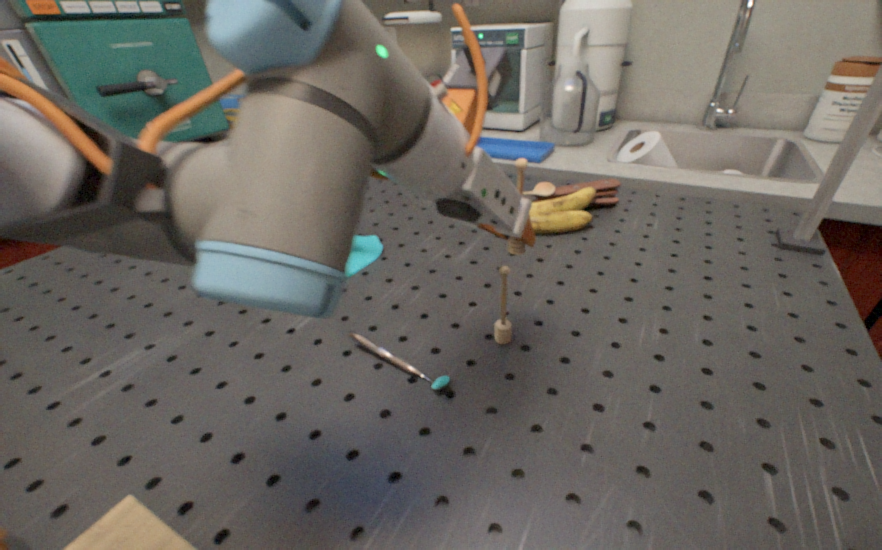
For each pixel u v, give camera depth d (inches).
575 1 42.96
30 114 6.13
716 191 33.20
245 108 6.48
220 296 5.96
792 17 42.18
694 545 11.65
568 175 38.35
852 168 35.46
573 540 11.89
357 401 16.55
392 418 15.78
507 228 13.58
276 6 5.75
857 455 13.74
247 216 6.01
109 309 22.77
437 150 9.45
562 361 18.40
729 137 45.91
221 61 71.59
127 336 20.83
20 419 16.47
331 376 17.78
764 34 43.88
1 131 5.69
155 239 6.89
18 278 26.17
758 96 46.48
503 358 18.29
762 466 13.81
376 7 62.52
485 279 23.81
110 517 12.56
